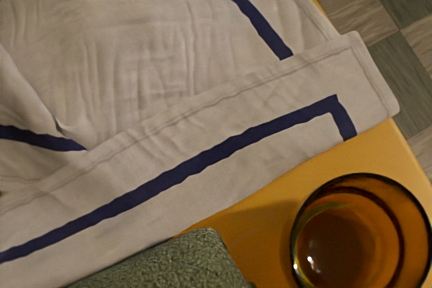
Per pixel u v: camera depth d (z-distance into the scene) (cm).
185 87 40.4
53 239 38.1
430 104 135.6
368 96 40.5
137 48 38.3
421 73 137.2
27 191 38.6
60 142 37.3
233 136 40.2
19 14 38.6
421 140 133.9
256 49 41.7
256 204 39.6
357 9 140.5
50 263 36.6
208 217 39.4
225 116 40.6
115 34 37.8
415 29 139.5
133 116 39.4
